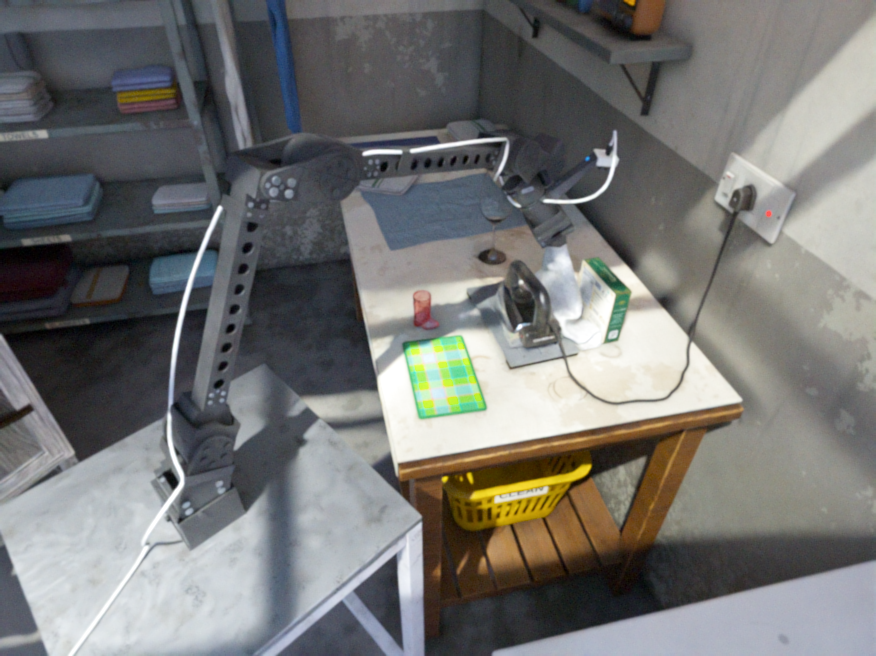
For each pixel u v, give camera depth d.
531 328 1.131
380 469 1.912
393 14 2.243
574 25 1.242
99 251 2.592
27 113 1.908
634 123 1.352
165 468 0.800
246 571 0.791
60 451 1.662
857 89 0.799
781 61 0.918
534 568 1.462
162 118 1.927
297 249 2.799
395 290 1.346
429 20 2.284
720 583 1.268
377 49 2.310
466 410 1.053
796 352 0.969
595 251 1.473
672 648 0.693
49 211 2.102
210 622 0.739
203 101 2.059
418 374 1.125
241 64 2.041
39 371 2.278
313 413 1.011
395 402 1.074
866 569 0.768
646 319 1.260
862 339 0.844
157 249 2.645
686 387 1.101
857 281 0.839
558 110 1.747
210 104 2.302
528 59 1.919
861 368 0.852
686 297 1.247
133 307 2.366
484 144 0.912
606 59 1.109
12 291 2.226
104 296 2.367
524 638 1.502
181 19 2.105
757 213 1.000
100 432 2.038
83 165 2.348
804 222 0.917
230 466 0.791
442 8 2.267
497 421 1.038
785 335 0.987
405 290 1.346
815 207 0.893
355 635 1.509
